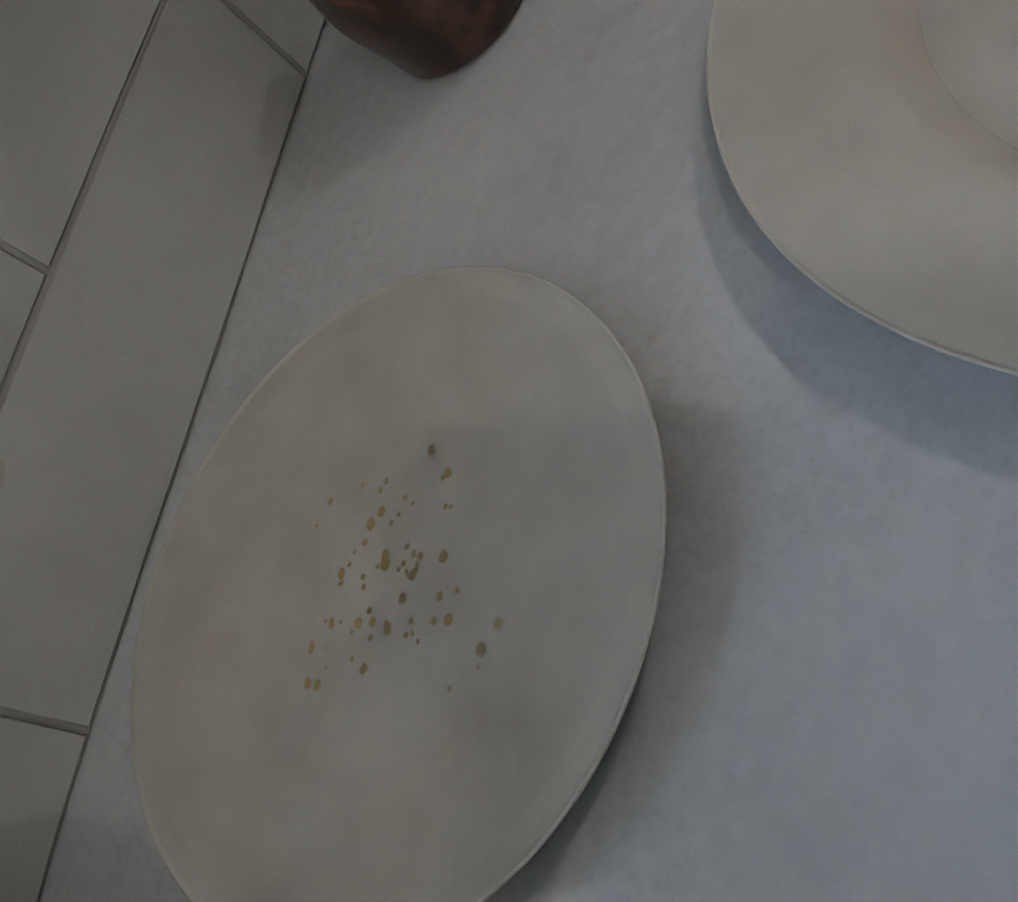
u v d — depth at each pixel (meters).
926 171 0.232
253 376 0.396
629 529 0.244
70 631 0.363
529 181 0.343
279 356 0.391
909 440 0.228
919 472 0.223
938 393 0.228
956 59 0.252
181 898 0.307
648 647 0.246
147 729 0.321
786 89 0.264
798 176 0.249
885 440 0.231
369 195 0.398
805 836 0.208
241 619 0.330
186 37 0.413
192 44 0.416
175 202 0.406
